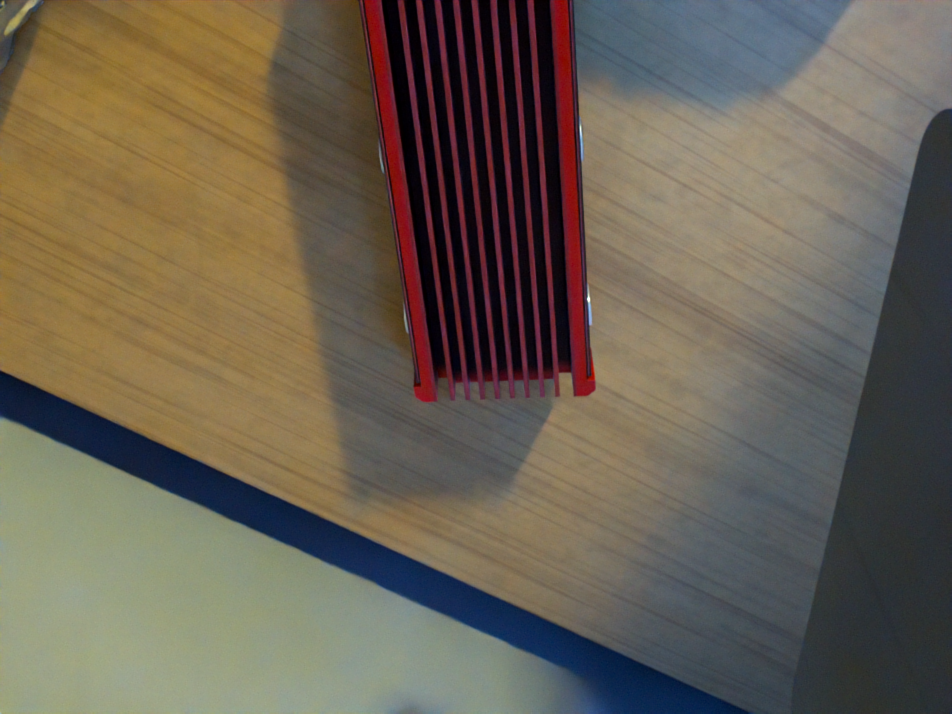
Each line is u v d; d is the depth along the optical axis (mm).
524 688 195
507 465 172
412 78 127
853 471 86
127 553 174
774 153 140
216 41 139
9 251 158
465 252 139
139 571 173
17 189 152
